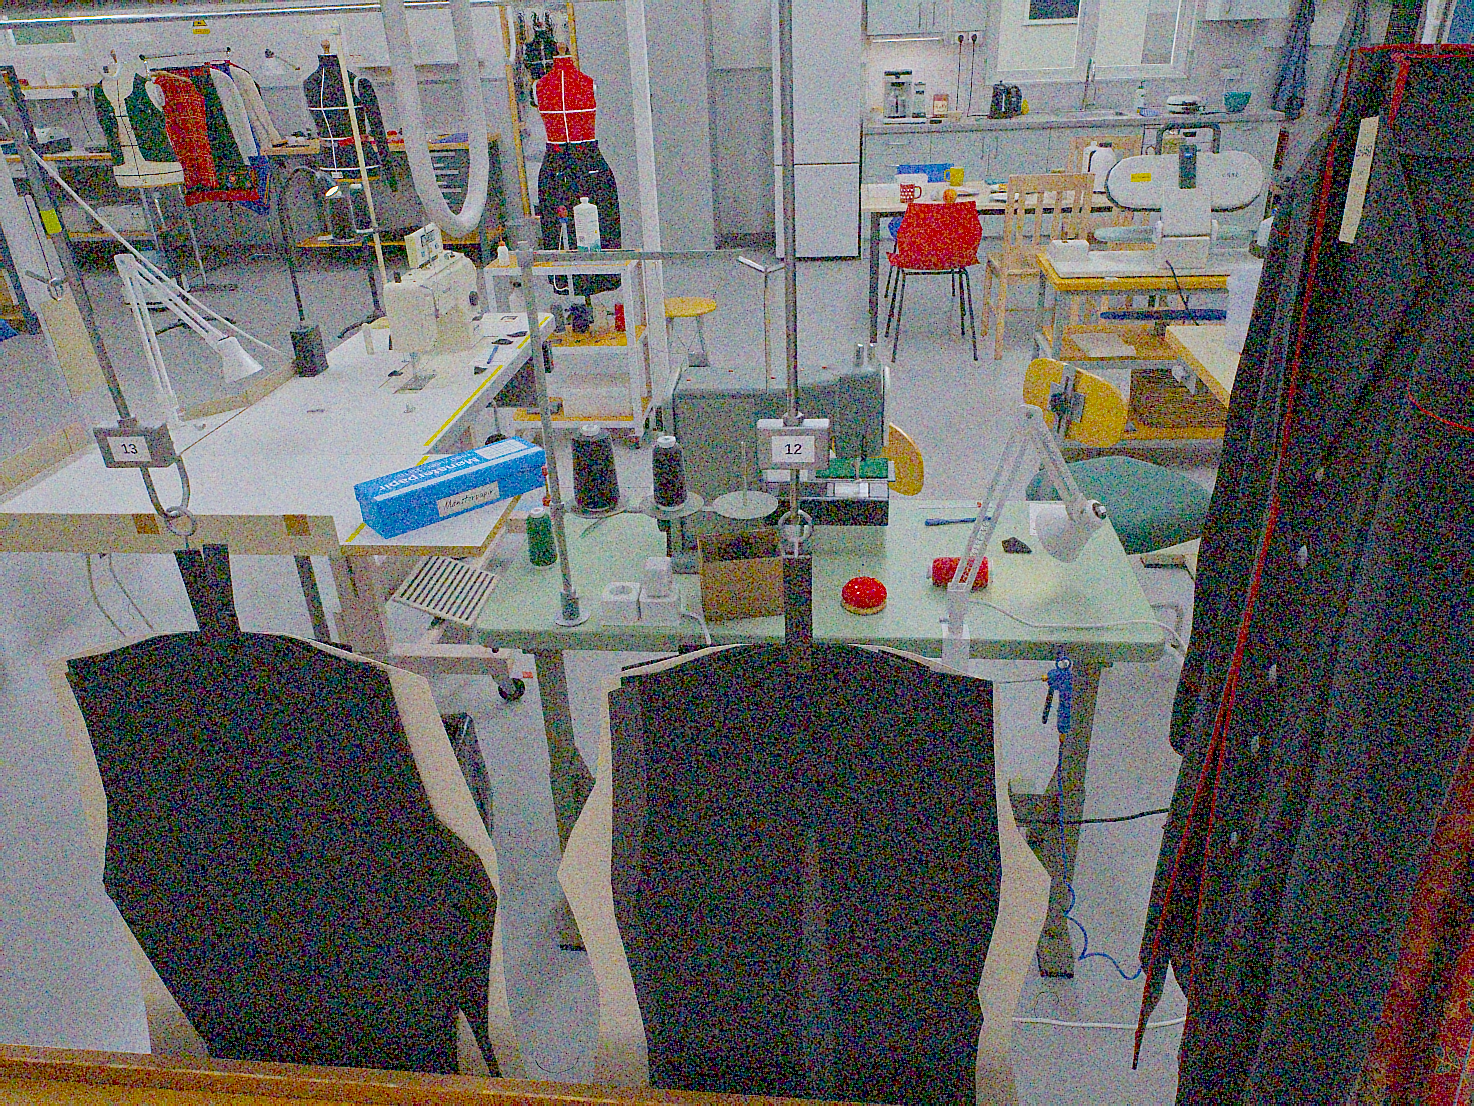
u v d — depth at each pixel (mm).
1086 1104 1846
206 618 914
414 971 1074
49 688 3151
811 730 902
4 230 6693
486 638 1844
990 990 1039
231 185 7842
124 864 1054
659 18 7270
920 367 5493
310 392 2785
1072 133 7226
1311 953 607
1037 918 986
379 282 7767
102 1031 2065
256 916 1068
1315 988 591
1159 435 4161
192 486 2252
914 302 6643
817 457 759
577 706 2958
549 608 1891
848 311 6520
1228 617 921
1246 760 804
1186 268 3869
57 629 3460
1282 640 743
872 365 1849
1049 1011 2016
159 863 1042
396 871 1015
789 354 725
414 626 3382
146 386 5757
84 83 8191
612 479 1707
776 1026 1065
